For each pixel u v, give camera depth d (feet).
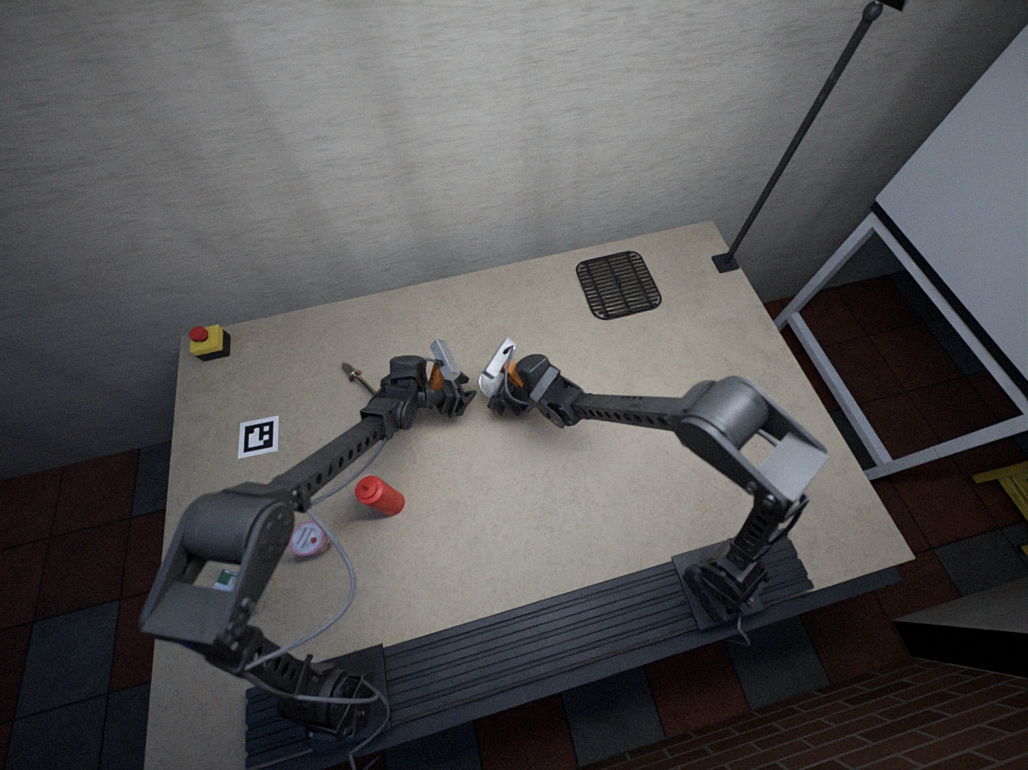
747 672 4.971
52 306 3.719
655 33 3.000
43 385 4.550
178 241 3.479
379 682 2.629
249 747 2.518
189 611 1.320
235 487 1.536
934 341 6.785
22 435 5.220
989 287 3.729
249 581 1.367
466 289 4.052
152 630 1.281
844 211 5.426
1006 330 3.685
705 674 4.967
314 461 1.895
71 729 4.809
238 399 3.599
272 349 3.798
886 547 3.065
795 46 3.342
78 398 4.877
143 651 5.118
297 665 1.872
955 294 3.999
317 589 2.987
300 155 3.123
